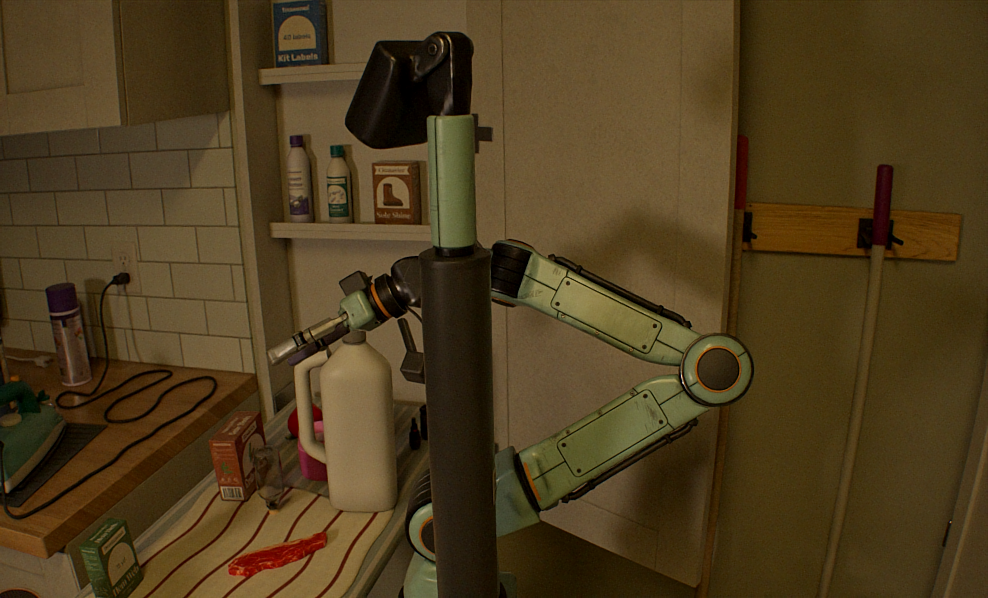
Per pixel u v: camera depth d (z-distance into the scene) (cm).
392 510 111.0
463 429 58.8
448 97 52.7
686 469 105.5
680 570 110.0
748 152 125.8
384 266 145.9
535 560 159.1
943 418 130.4
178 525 106.2
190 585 93.0
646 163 99.2
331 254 147.8
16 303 172.4
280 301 148.3
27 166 160.0
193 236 154.4
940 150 117.6
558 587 159.9
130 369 163.6
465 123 53.4
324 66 130.9
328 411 105.9
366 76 53.8
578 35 101.4
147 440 131.0
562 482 72.0
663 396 71.2
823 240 125.1
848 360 131.8
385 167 135.4
